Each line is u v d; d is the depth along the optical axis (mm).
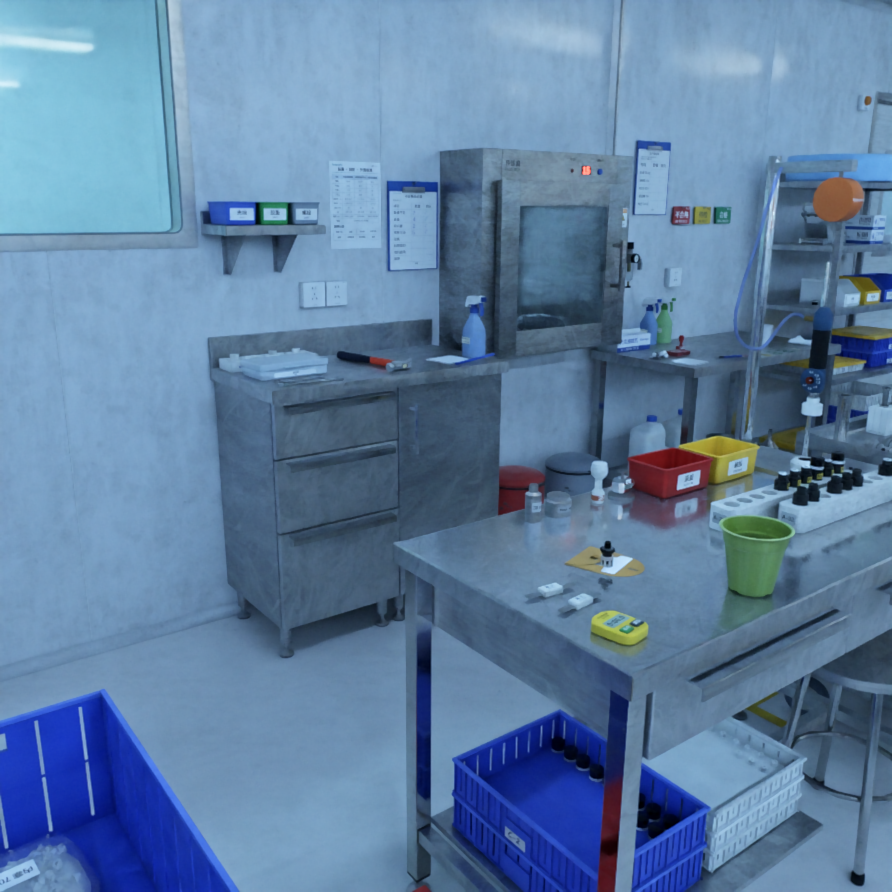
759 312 2121
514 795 1733
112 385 2689
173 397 2814
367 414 2730
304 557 2707
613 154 3692
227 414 2821
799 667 1479
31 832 1331
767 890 1858
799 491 1712
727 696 1356
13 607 2658
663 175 3948
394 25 2994
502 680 2676
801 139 4537
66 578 2736
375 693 2599
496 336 3221
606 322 3538
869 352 4592
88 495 2720
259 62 2742
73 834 1359
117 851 1324
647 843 1496
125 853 1320
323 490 2694
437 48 3116
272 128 2815
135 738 1232
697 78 3962
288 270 2958
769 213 2058
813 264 4859
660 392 4300
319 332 3054
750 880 1638
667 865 1551
